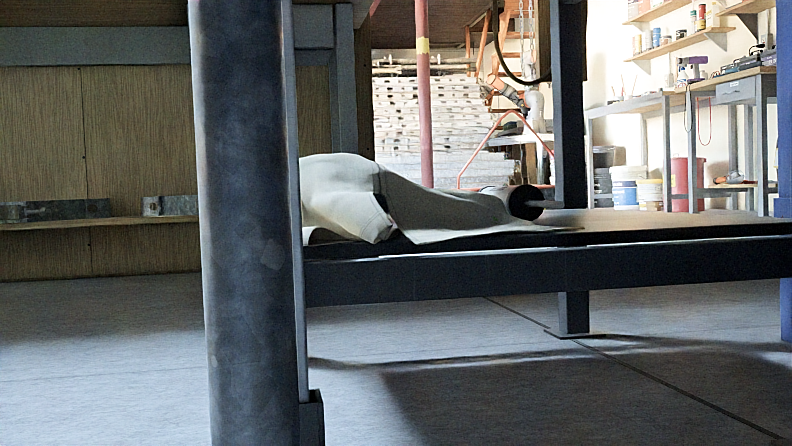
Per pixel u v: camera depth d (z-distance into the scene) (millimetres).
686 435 778
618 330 1338
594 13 8260
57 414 944
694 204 5532
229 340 402
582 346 1219
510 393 960
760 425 801
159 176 2628
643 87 7270
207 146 400
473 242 665
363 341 1327
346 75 2337
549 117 9706
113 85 2592
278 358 409
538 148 7577
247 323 400
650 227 708
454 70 8042
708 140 6243
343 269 616
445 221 702
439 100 7500
